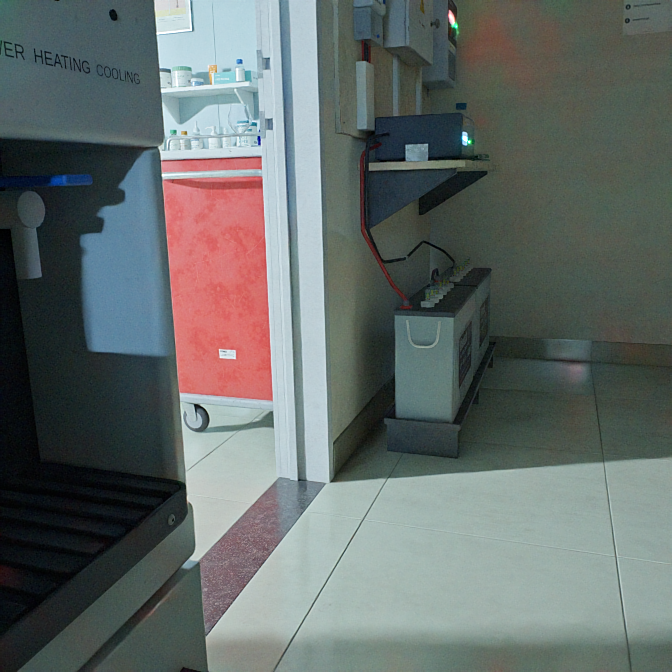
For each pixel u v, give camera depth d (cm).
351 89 190.4
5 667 29.9
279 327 185.4
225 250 211.4
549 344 313.2
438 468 198.9
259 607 135.6
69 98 34.0
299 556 153.8
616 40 278.6
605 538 158.2
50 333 46.5
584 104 287.6
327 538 161.3
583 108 288.1
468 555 152.5
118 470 47.2
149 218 42.2
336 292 191.3
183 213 213.5
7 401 46.2
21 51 30.9
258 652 122.6
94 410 46.7
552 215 301.5
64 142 34.8
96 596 35.8
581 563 148.3
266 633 127.7
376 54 213.0
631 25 275.7
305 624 130.0
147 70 40.1
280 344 186.4
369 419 228.3
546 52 288.1
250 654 122.1
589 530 162.0
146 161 41.4
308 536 162.4
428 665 118.2
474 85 300.4
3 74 29.9
